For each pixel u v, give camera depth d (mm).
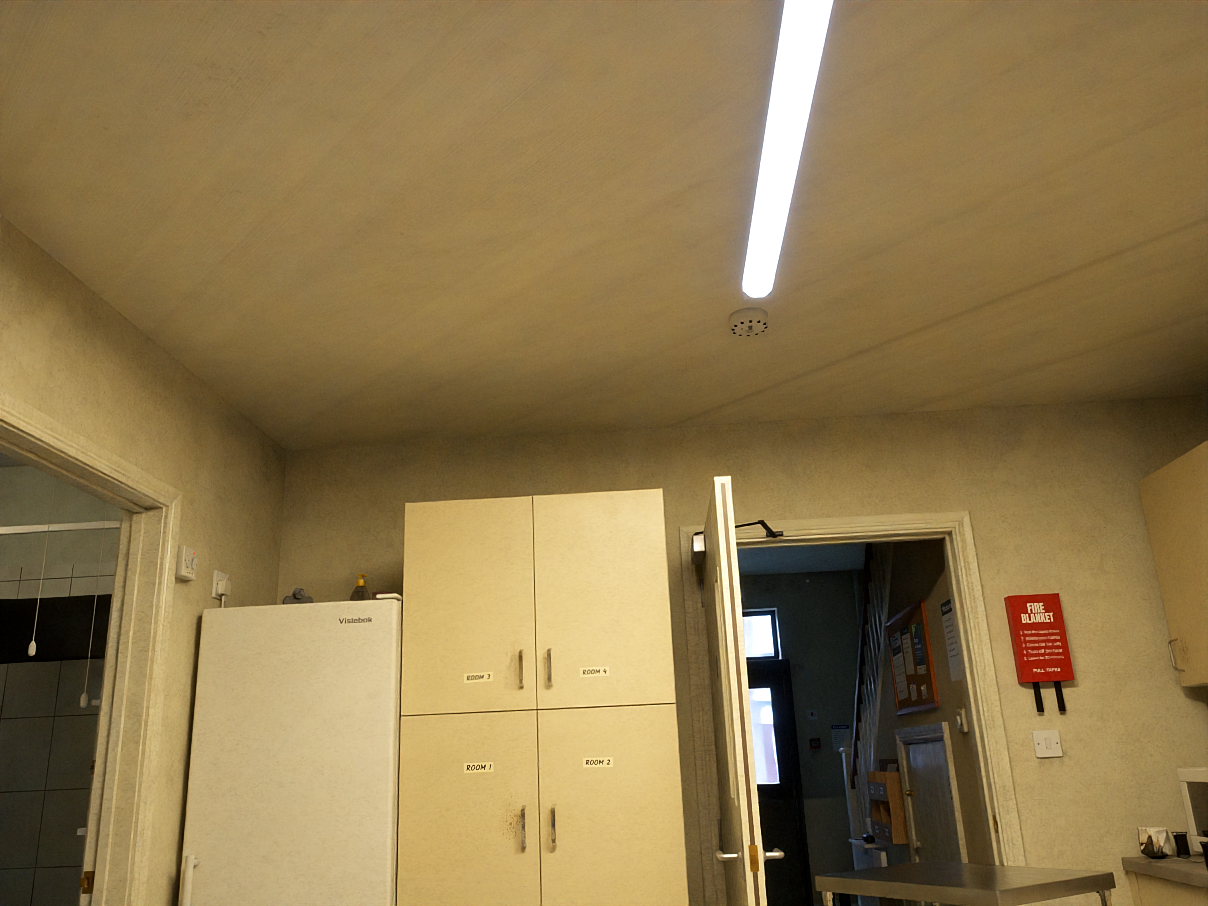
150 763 2647
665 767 2786
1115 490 3538
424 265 2478
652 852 2721
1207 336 3111
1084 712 3317
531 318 2791
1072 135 2065
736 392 3412
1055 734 3294
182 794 2838
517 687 2882
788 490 3621
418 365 3077
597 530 3009
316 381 3166
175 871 2772
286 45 1720
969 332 3007
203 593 3044
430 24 1686
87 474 2506
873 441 3655
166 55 1731
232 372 3070
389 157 2042
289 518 3721
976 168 2167
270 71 1781
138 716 2653
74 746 3516
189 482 2996
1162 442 3579
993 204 2312
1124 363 3300
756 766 8469
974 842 3690
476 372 3149
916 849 4574
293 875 2720
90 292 2520
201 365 3010
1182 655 3243
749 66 1820
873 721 5539
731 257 2503
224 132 1942
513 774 2809
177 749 2825
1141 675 3340
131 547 2788
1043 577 3462
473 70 1800
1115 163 2170
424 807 2798
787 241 2437
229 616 2955
